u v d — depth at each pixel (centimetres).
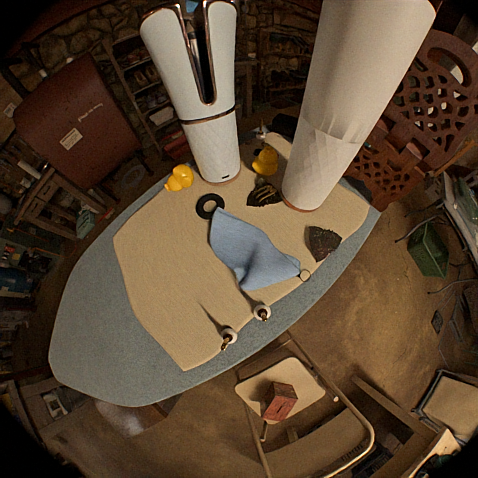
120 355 14.5
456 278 87.2
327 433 18.3
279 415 29.7
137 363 14.5
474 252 33.8
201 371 15.3
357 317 89.7
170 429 44.9
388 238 114.2
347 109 7.7
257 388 43.2
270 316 19.0
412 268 100.9
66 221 117.1
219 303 19.7
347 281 101.6
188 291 20.2
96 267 20.6
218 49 7.3
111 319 17.1
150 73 75.6
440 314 72.7
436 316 73.2
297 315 19.0
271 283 18.9
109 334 15.8
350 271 104.4
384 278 100.0
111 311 17.7
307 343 85.1
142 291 19.7
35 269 58.8
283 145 31.4
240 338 17.8
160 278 20.7
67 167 56.0
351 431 15.1
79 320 15.6
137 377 13.3
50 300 76.9
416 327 76.2
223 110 14.1
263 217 24.5
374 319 87.1
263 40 108.5
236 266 19.9
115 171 149.5
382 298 93.4
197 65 9.0
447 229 117.5
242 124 174.6
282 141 32.0
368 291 97.1
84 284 18.9
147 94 103.8
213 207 25.2
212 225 22.6
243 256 21.7
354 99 6.7
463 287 79.4
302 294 20.1
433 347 60.7
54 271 91.5
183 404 60.4
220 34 5.9
